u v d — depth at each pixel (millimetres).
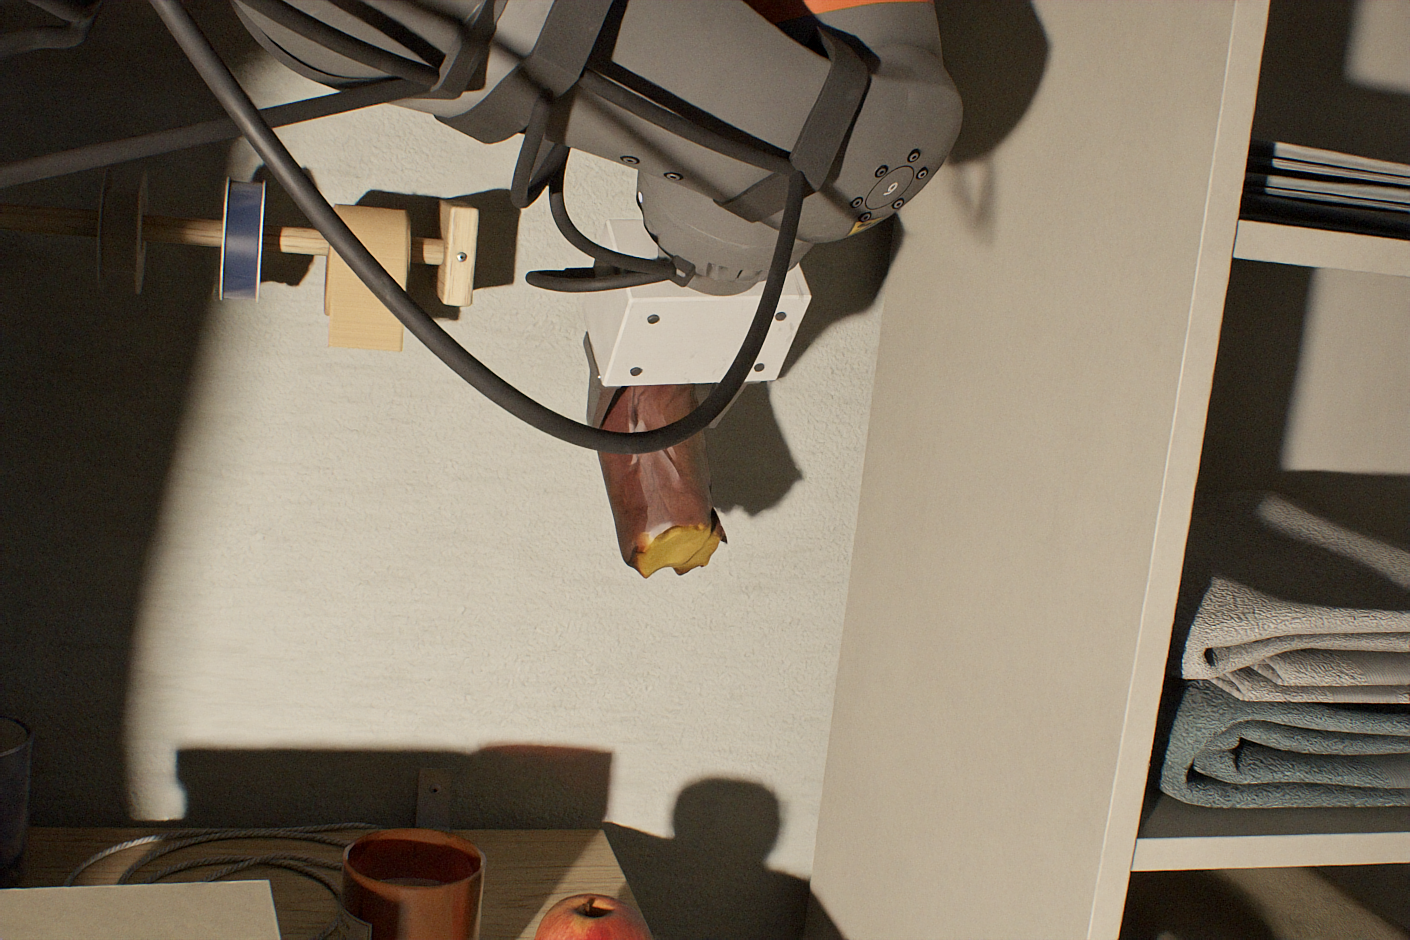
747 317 883
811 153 672
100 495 1059
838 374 1174
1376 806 910
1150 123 812
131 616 1081
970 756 976
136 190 970
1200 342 773
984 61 1008
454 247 1002
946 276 1049
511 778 1174
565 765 1183
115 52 1005
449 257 1002
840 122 674
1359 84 1204
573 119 644
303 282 1065
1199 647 863
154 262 1038
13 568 1054
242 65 1027
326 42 512
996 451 965
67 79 1001
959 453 1015
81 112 1008
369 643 1127
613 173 1102
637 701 1187
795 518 1189
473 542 1131
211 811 1122
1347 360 1251
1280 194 857
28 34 491
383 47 564
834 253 1154
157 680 1094
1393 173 879
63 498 1053
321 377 1081
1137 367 813
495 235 1091
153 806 1111
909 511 1088
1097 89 866
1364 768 906
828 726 1231
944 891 1001
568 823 1193
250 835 1097
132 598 1078
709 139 637
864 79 675
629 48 622
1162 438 787
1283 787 890
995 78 991
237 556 1091
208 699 1106
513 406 479
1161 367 791
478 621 1143
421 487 1113
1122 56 842
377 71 581
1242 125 755
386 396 1094
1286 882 1179
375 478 1104
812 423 1177
